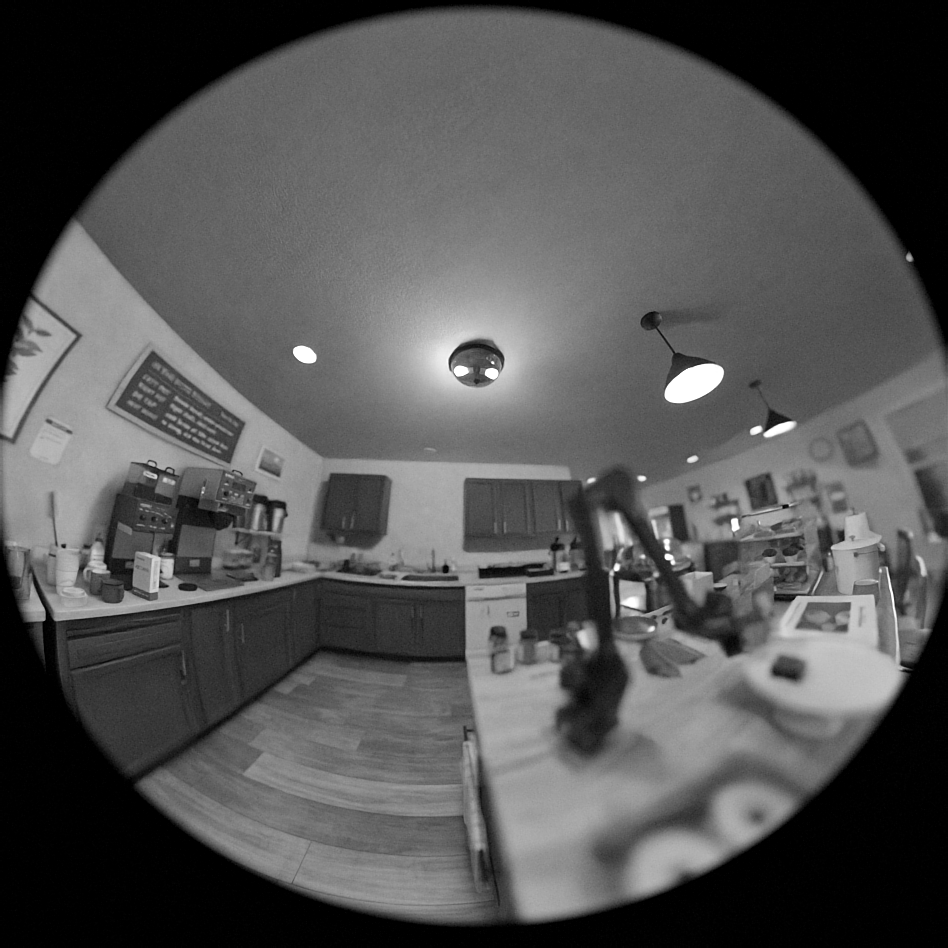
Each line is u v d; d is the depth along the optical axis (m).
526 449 2.539
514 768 0.158
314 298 0.716
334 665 1.275
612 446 2.430
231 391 1.134
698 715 0.153
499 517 2.467
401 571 2.264
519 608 1.821
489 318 0.941
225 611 0.623
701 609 0.275
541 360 1.210
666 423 1.829
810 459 1.252
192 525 0.725
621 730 0.193
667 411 1.624
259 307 0.659
